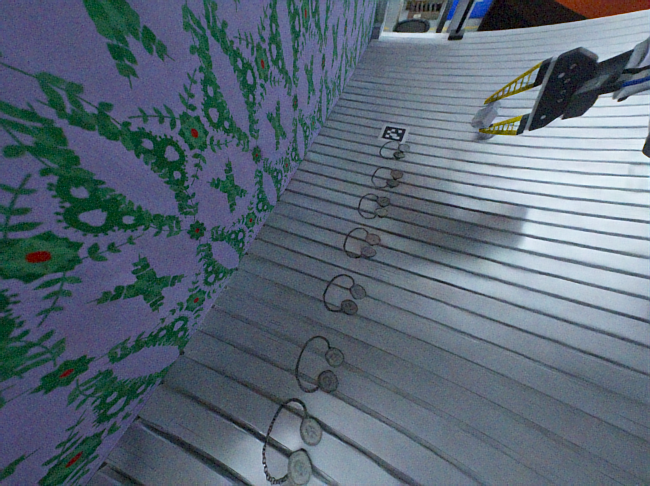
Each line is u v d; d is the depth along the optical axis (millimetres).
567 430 352
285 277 481
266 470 332
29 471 277
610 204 538
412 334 412
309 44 522
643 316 425
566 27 923
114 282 265
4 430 242
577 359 392
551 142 650
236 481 336
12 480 268
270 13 380
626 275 459
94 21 203
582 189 564
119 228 250
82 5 197
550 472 333
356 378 380
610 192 554
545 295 454
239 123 370
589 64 440
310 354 402
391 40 1036
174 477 340
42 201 199
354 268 485
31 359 232
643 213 523
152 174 263
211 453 347
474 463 333
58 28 189
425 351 398
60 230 213
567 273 463
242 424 369
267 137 459
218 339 424
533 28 951
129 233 260
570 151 627
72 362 261
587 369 386
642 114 670
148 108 244
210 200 358
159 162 267
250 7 339
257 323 445
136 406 368
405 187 602
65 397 271
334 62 699
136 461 352
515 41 931
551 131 671
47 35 185
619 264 470
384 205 564
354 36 813
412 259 490
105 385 306
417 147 682
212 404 375
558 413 360
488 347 399
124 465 351
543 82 478
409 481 333
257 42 365
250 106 385
